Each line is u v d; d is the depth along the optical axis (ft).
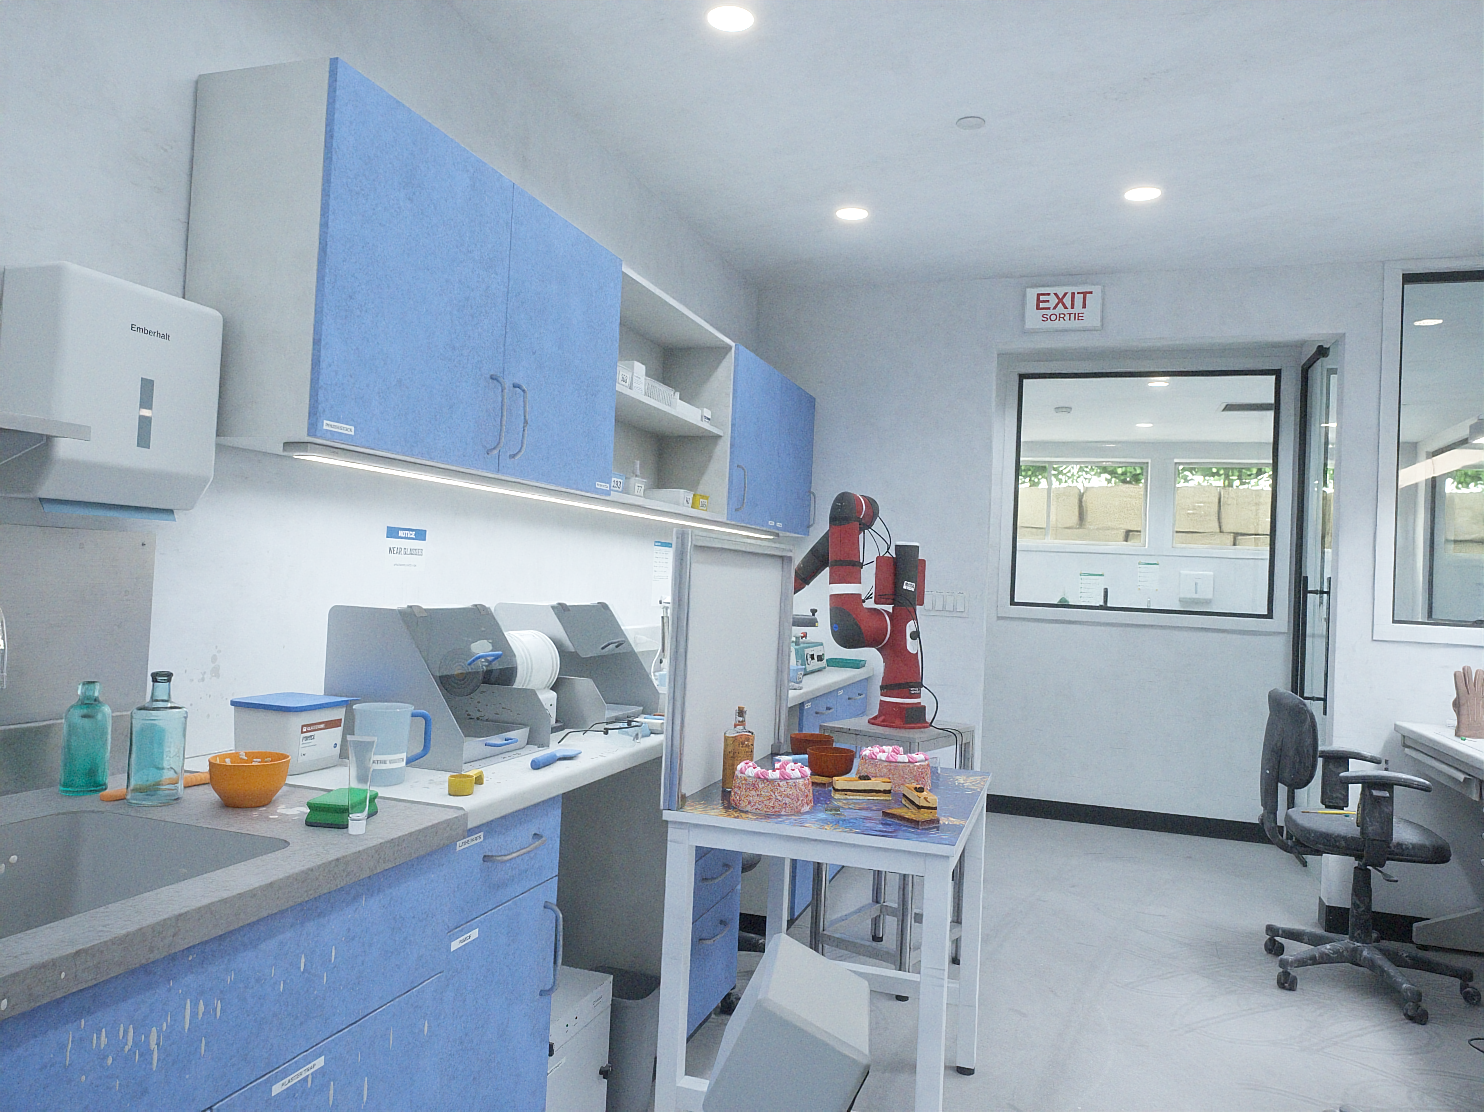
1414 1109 8.657
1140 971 11.535
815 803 7.487
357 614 6.321
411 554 8.023
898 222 12.777
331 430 5.727
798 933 12.245
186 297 5.939
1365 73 8.672
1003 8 7.958
